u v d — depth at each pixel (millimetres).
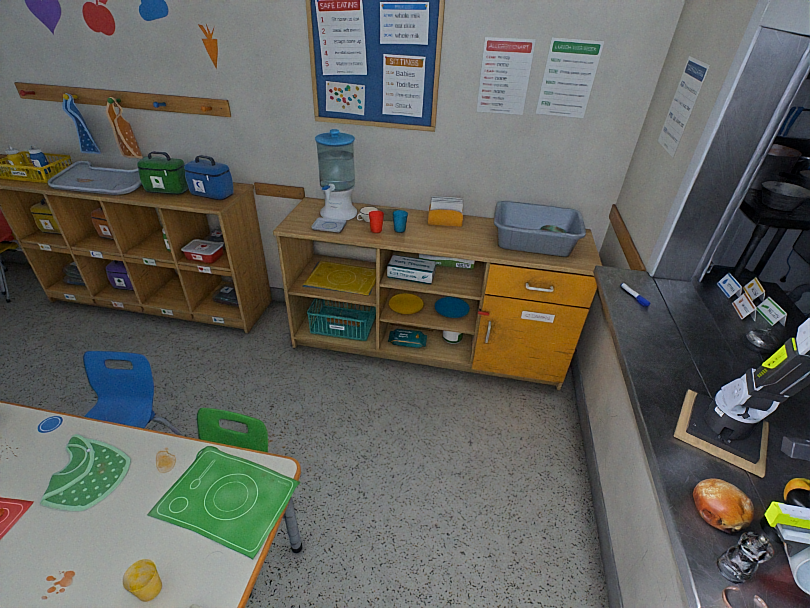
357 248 2615
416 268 2220
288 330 2738
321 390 2354
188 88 2270
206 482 1367
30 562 1171
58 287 2840
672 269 1597
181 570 1168
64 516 1271
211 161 2242
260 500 1327
